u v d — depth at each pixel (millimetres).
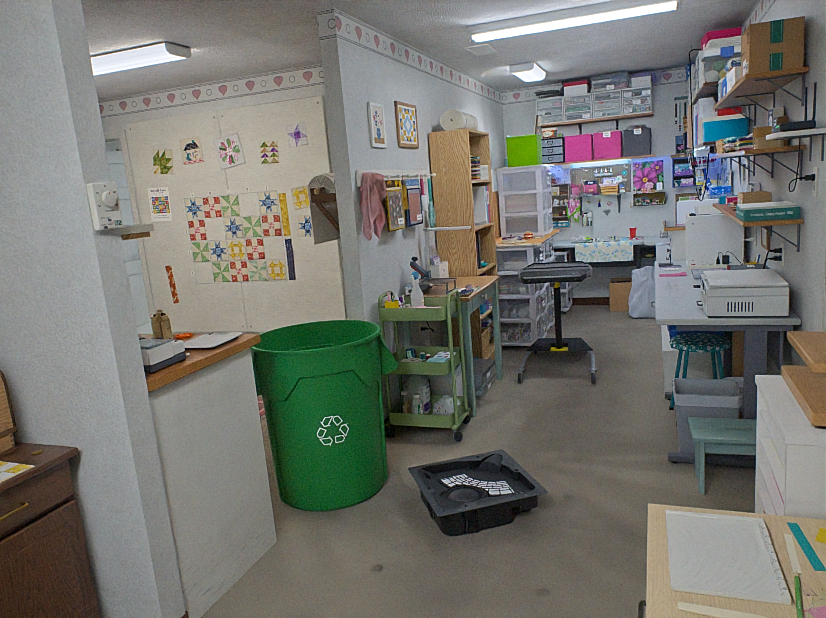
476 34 3902
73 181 1789
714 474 2960
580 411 3879
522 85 6525
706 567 1060
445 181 4554
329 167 4706
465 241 4596
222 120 4930
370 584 2351
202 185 5117
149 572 2015
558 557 2419
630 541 2484
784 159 3101
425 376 4457
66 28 1729
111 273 1864
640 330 5688
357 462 2916
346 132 3348
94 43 3532
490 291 4375
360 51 3519
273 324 5161
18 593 1810
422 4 3309
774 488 1447
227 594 2363
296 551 2610
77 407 1972
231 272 5193
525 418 3841
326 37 3275
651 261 6645
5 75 1794
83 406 1962
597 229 6765
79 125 1765
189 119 5030
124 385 1905
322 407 2801
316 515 2889
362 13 3383
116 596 2094
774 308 2802
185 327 5478
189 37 3574
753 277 2957
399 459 3411
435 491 2752
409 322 3968
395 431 3808
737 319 2852
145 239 5429
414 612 2176
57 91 1743
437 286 4270
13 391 2058
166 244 5363
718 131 4178
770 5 3413
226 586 2377
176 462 2136
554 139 6519
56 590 1924
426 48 4379
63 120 1756
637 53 5249
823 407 1225
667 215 6500
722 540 1132
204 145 5032
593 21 3673
